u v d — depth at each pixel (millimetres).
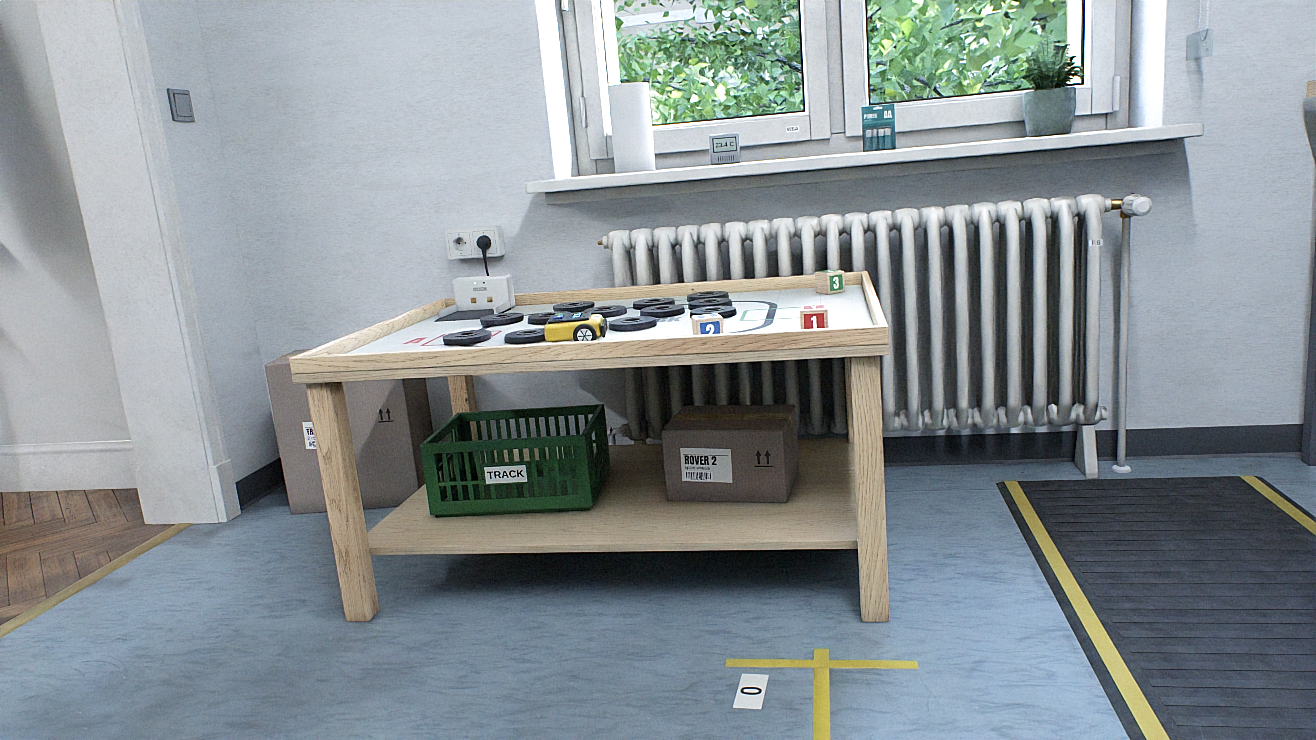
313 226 2645
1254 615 1613
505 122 2489
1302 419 2335
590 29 2611
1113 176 2279
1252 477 2218
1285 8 2142
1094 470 2309
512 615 1856
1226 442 2372
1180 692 1415
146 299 2421
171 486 2537
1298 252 2251
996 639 1614
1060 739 1337
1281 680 1425
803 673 1560
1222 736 1308
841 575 1905
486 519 2007
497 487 2170
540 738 1445
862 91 2532
